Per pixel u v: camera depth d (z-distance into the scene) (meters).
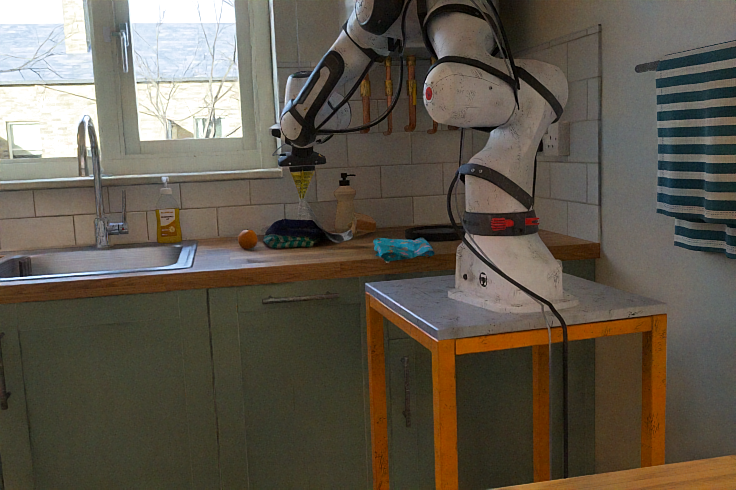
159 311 1.532
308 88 1.563
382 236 1.982
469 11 1.186
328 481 1.665
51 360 1.507
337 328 1.625
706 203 1.178
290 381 1.617
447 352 0.991
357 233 1.988
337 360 1.634
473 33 1.157
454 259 1.632
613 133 1.616
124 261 1.931
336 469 1.666
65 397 1.522
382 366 1.343
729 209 1.145
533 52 1.972
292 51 2.099
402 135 2.187
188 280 1.516
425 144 2.205
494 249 1.119
